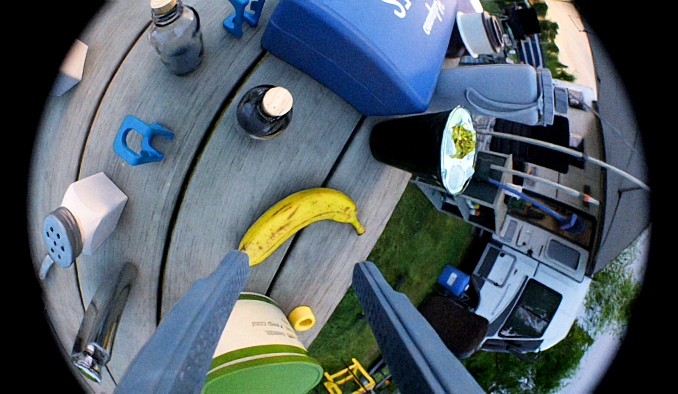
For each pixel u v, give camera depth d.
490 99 0.154
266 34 0.111
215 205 0.167
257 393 0.129
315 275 0.268
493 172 0.946
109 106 0.067
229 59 0.125
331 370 1.988
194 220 0.158
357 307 1.646
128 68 0.065
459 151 0.150
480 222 1.383
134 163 0.074
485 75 0.144
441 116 0.149
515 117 0.145
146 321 0.137
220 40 0.110
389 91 0.145
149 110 0.099
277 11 0.080
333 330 1.582
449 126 0.143
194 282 0.057
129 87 0.075
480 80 0.151
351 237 0.282
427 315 1.267
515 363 4.708
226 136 0.153
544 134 0.820
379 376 3.559
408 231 1.697
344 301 1.477
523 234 2.094
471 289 2.787
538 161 0.866
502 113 0.150
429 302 1.413
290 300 0.258
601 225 0.918
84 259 0.073
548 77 0.079
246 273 0.095
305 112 0.187
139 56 0.067
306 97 0.181
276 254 0.223
